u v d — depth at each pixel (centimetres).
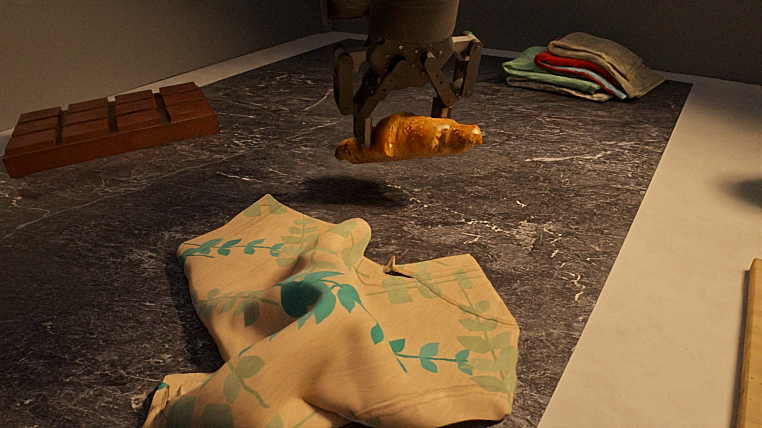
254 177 57.3
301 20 123.1
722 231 44.6
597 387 30.5
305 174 57.5
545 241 44.2
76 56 82.0
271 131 69.6
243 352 26.6
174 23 95.3
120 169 60.8
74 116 68.2
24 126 65.8
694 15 82.9
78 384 31.9
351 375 28.2
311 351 27.0
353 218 44.2
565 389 30.5
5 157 59.0
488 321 35.1
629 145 61.3
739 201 49.0
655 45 88.7
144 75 93.3
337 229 40.0
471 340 33.7
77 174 60.2
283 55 109.3
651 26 87.6
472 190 52.7
